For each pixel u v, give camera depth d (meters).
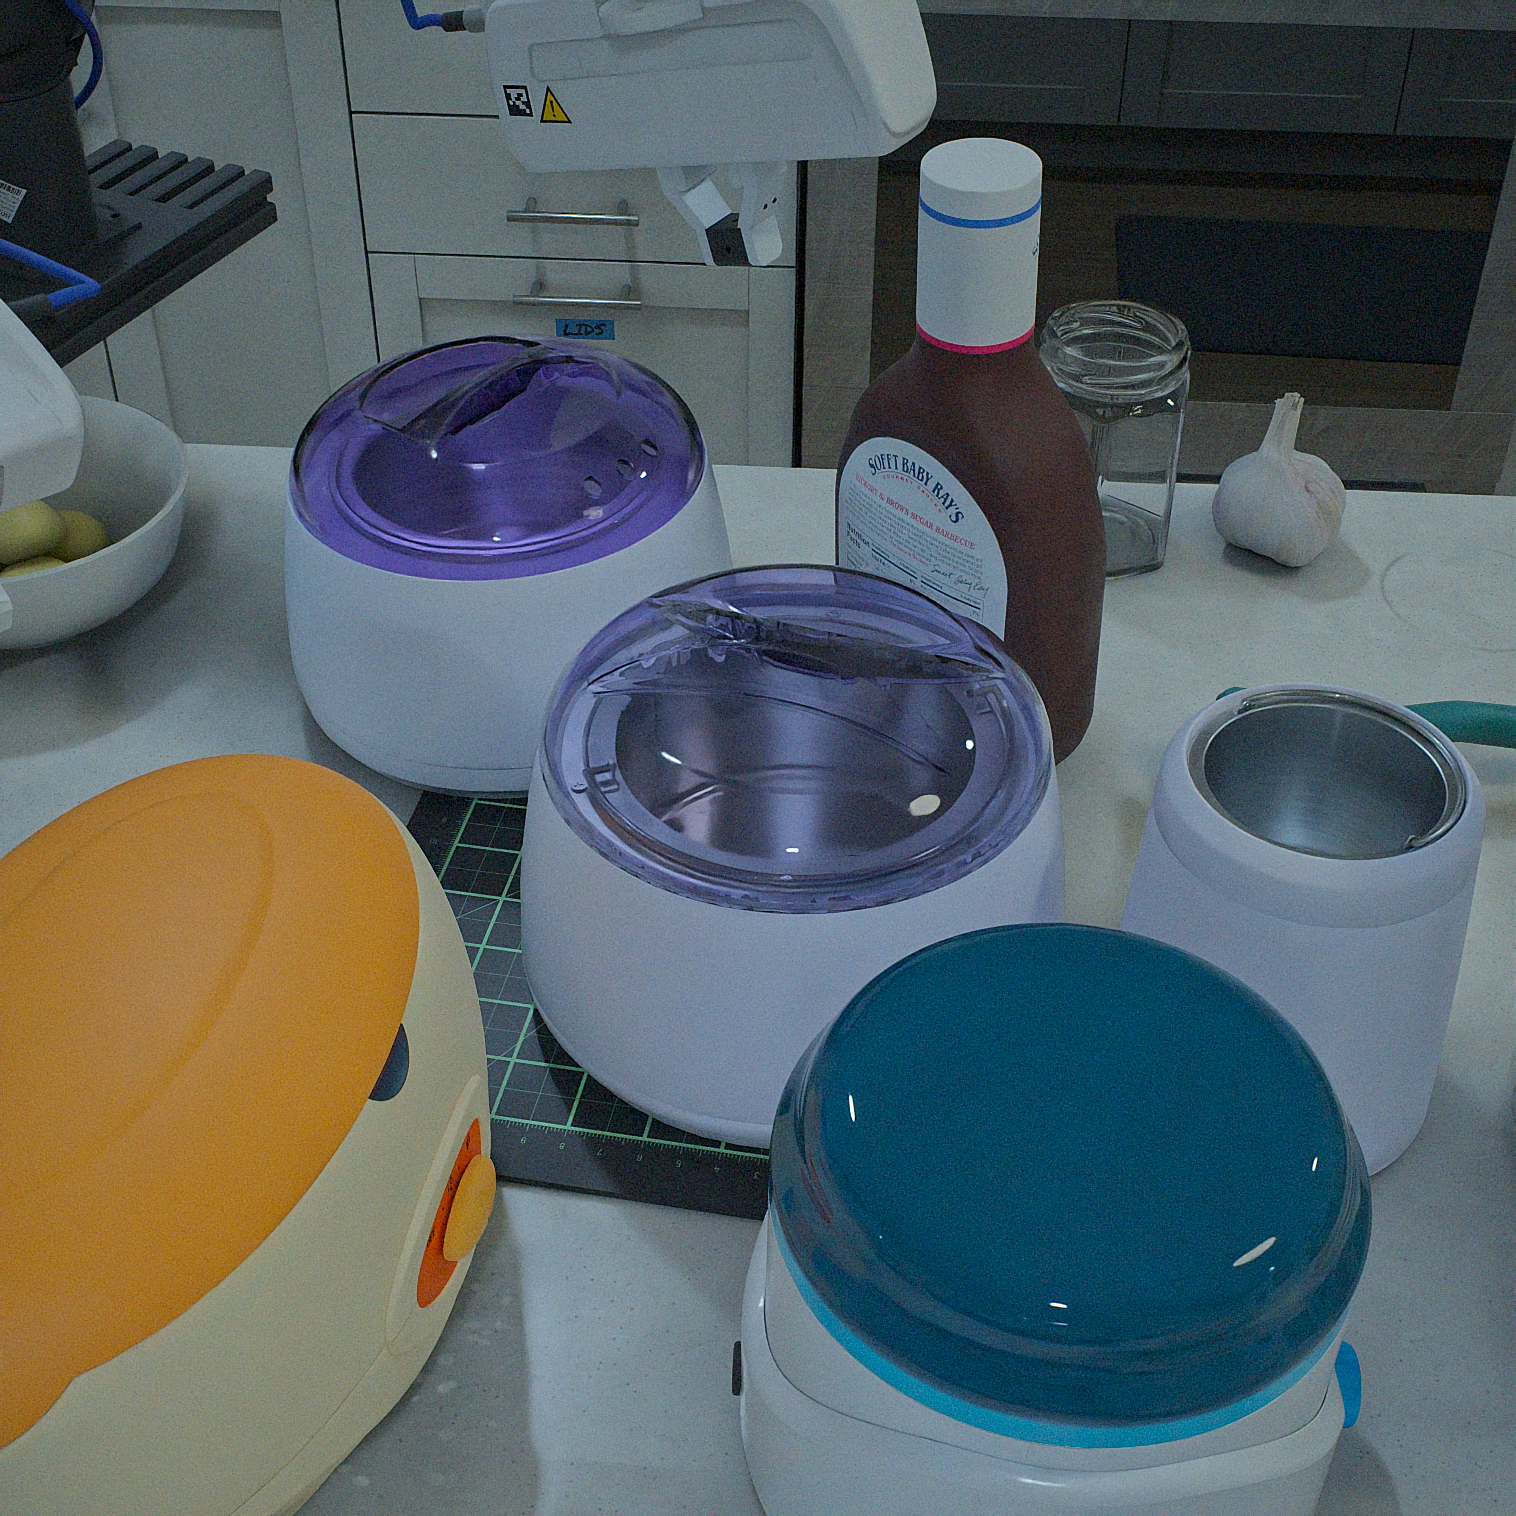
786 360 2.362
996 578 0.768
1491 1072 0.730
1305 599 0.945
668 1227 0.677
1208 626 0.929
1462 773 0.649
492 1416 0.624
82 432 0.714
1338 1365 0.601
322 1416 0.546
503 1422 0.622
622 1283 0.660
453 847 0.810
